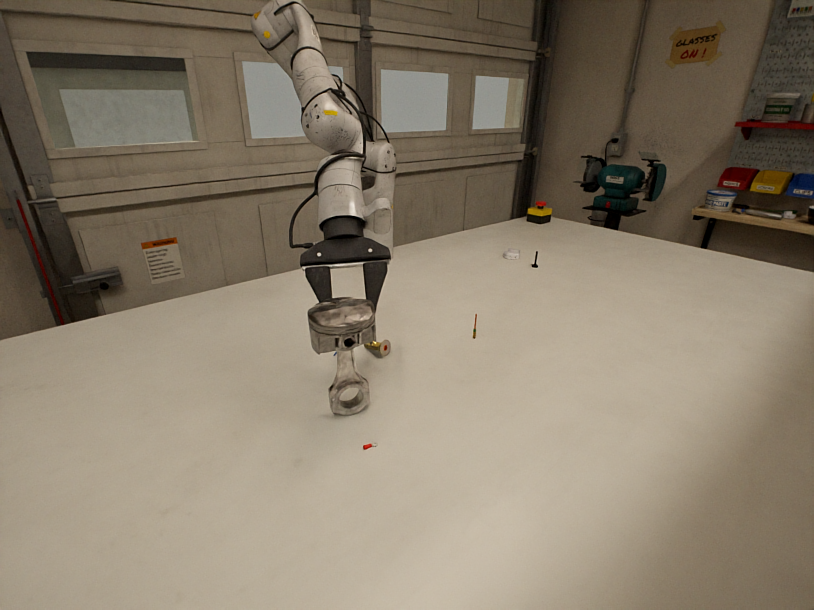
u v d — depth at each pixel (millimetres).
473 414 643
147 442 588
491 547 447
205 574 420
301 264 633
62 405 661
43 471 539
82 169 1329
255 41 1511
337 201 629
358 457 564
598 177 2156
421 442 589
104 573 419
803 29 1667
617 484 521
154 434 603
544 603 395
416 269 1219
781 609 385
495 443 587
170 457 563
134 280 1533
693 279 1148
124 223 1458
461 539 455
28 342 841
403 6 1825
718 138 2002
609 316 944
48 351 809
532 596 401
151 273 1561
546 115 2552
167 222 1536
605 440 591
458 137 2276
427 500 501
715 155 2030
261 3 1456
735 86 1899
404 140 2064
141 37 1306
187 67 1404
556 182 2709
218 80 1481
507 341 843
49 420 628
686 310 971
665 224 2286
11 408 653
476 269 1219
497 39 2175
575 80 2440
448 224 2470
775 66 1763
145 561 431
